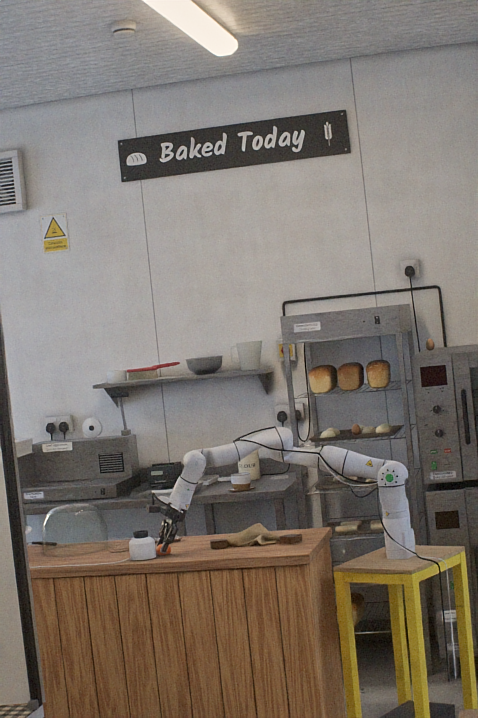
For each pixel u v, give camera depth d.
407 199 6.328
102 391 6.720
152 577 4.345
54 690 4.442
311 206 6.438
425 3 5.325
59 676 4.436
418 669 4.183
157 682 4.358
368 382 5.826
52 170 6.743
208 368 6.395
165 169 6.586
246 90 6.493
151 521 6.683
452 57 6.253
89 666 4.409
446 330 6.307
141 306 6.656
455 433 5.537
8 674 2.808
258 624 4.267
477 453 5.520
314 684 4.231
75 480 6.463
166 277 6.621
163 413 6.649
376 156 6.356
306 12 5.303
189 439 6.622
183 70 6.280
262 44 5.856
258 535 4.494
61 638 4.429
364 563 4.369
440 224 6.296
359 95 6.364
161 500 4.429
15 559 2.768
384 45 6.134
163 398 6.646
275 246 6.487
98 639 4.398
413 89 6.302
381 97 6.340
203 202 6.563
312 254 6.445
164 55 5.882
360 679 5.779
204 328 6.584
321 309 6.444
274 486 6.001
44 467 6.510
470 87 6.238
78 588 4.408
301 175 6.444
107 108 6.663
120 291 6.679
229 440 6.574
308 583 4.224
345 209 6.400
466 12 5.560
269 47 5.937
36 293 6.785
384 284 6.369
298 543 4.424
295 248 6.464
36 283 6.783
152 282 6.639
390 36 5.937
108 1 4.798
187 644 4.326
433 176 6.295
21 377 6.820
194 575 4.312
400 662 4.625
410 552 4.363
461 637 4.464
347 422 6.434
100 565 4.379
